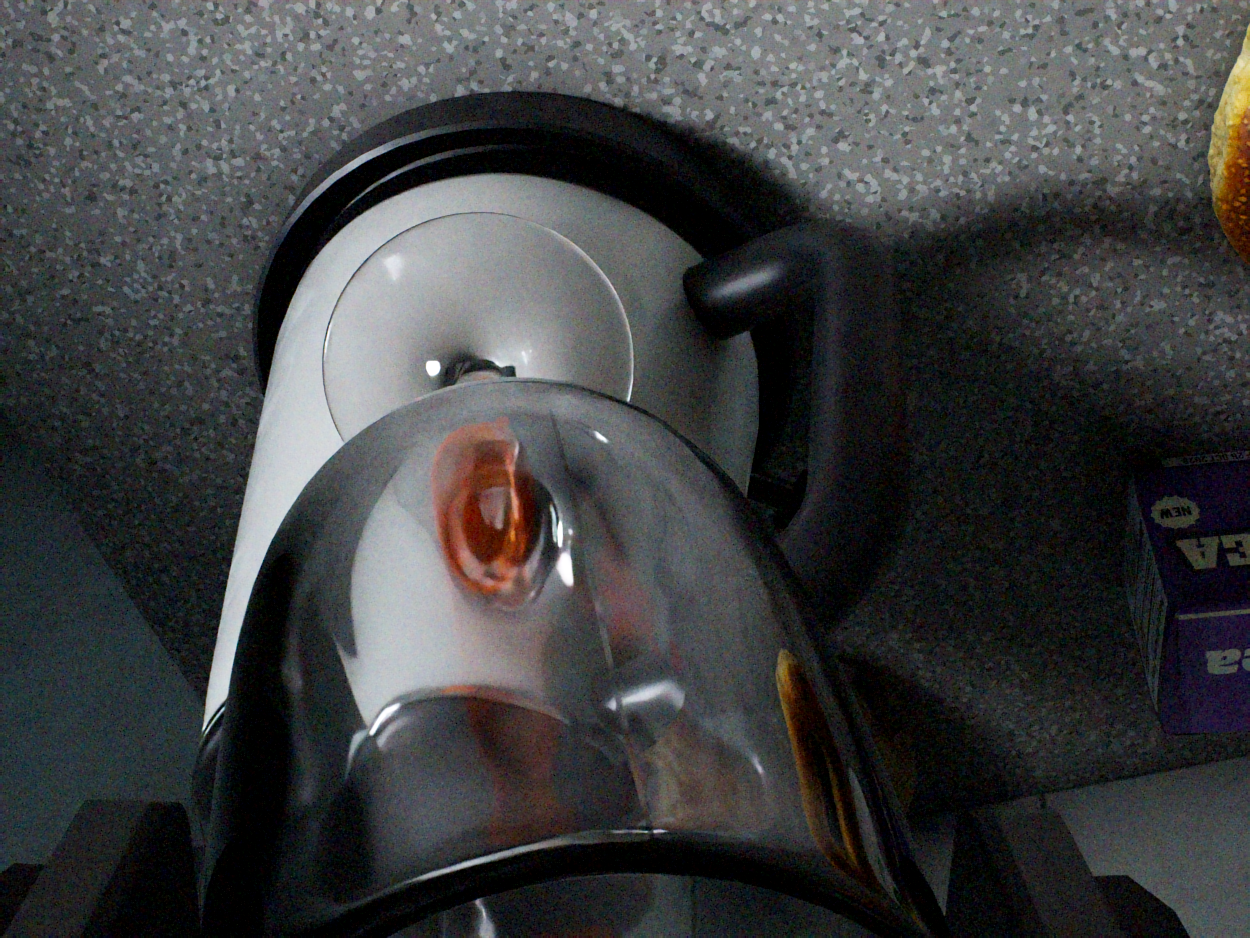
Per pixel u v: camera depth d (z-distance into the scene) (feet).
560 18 1.533
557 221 1.474
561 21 1.535
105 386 1.857
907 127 1.584
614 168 1.584
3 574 3.643
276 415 1.417
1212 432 1.801
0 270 1.759
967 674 2.076
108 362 1.834
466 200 1.493
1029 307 1.710
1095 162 1.593
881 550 1.110
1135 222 1.634
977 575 1.963
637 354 1.397
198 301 1.772
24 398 1.876
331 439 1.301
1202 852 2.050
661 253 1.510
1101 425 1.805
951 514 1.903
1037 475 1.857
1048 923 0.322
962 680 2.083
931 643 2.043
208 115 1.621
